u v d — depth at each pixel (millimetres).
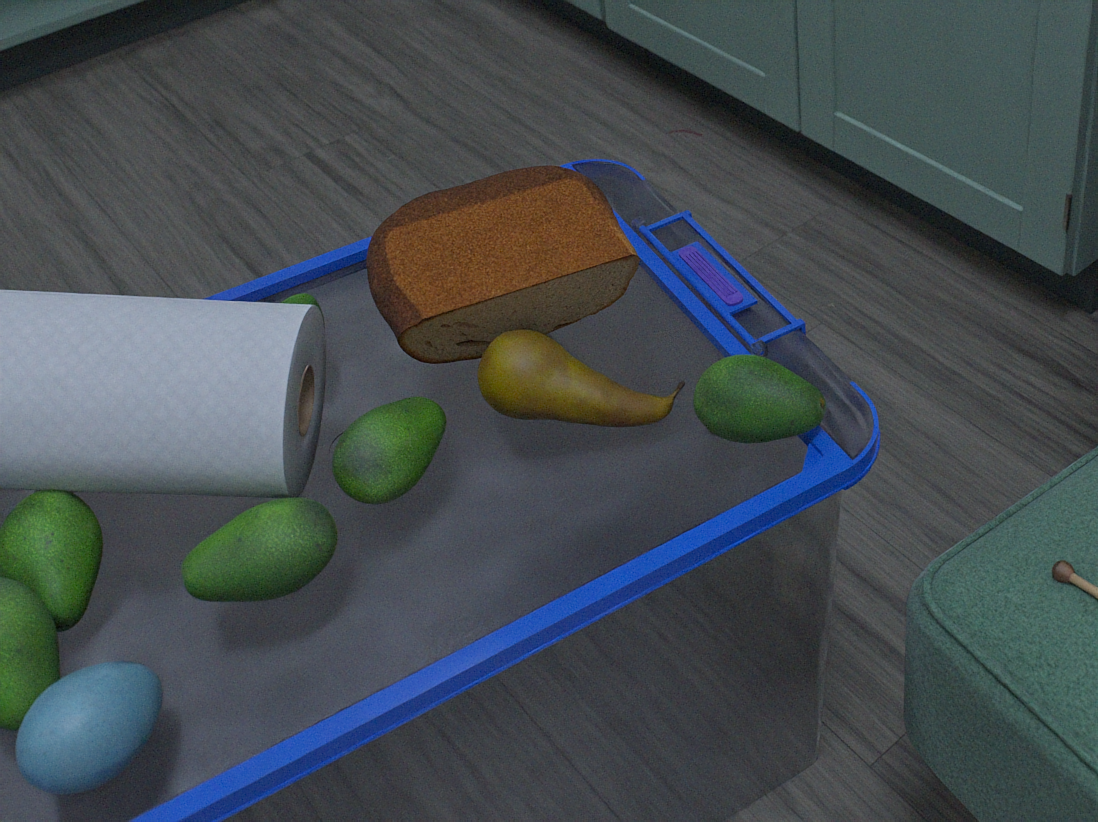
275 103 2047
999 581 818
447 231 929
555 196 955
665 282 1008
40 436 777
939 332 1528
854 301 1582
